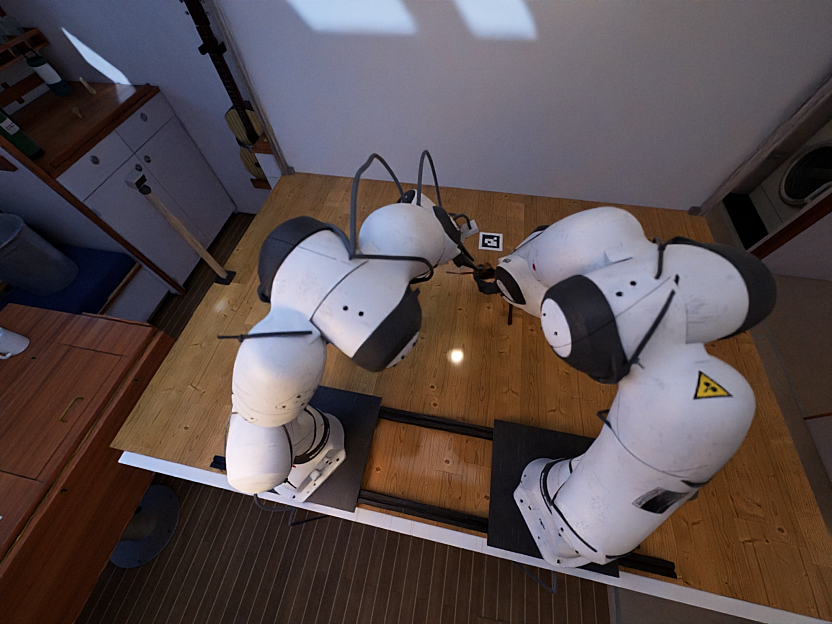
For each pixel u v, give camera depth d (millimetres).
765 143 1025
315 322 350
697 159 1118
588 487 433
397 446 869
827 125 1928
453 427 861
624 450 356
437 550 1414
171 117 1913
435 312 1086
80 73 1829
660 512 378
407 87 1103
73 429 1021
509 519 744
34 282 1557
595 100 1026
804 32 807
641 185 1240
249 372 333
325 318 340
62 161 1430
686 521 759
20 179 1410
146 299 1993
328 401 904
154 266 1941
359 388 957
